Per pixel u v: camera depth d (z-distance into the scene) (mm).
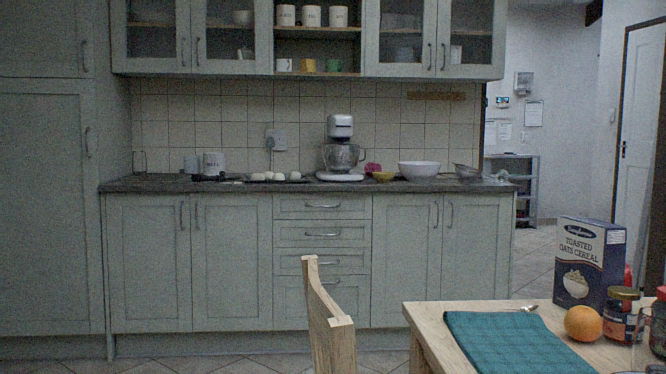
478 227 2682
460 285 2711
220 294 2611
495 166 6138
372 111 3112
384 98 3108
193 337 2684
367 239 2632
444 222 2655
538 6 5918
